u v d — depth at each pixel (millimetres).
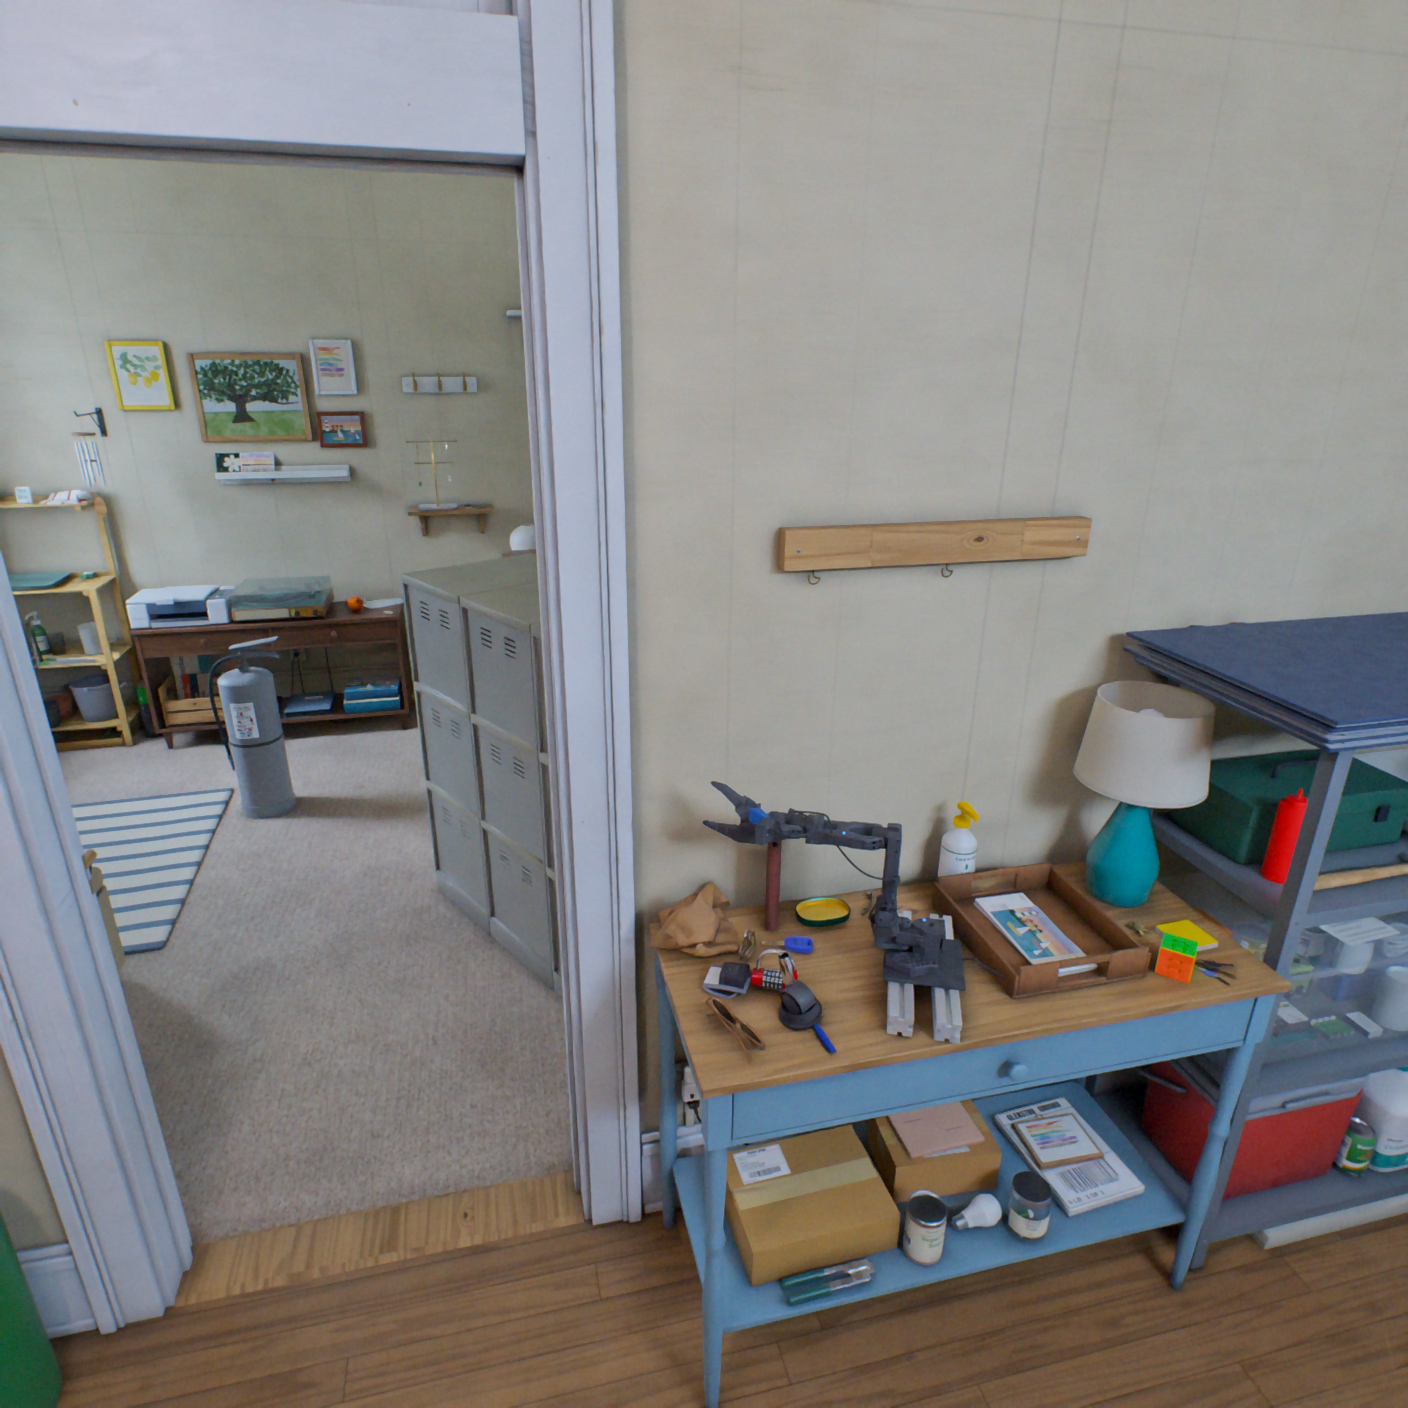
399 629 4482
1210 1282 1921
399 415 4525
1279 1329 1829
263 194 4071
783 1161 1850
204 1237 2004
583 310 1361
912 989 1521
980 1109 2100
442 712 2927
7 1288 1559
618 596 1516
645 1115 1982
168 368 4221
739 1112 1418
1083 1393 1714
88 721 4447
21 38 1109
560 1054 2531
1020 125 1434
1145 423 1673
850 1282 1690
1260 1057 1739
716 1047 1447
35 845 1467
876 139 1391
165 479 4380
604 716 1603
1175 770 1649
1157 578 1801
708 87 1313
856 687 1726
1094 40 1416
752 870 1819
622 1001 1818
